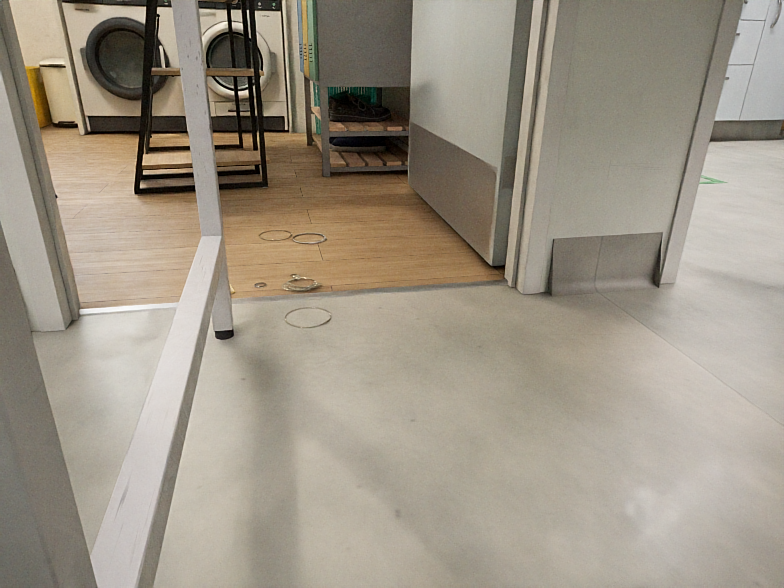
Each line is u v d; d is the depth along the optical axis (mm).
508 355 1105
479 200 1577
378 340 1152
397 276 1472
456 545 684
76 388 978
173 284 1399
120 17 3355
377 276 1470
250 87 2416
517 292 1390
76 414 911
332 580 637
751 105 3592
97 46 3357
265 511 728
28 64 3849
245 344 1128
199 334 708
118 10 3336
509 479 789
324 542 685
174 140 3406
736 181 2596
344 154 2752
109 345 1116
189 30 919
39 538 245
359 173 2640
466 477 791
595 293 1392
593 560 668
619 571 655
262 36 3546
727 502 759
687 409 951
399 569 652
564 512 736
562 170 1279
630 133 1279
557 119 1220
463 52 1631
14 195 1052
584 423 910
